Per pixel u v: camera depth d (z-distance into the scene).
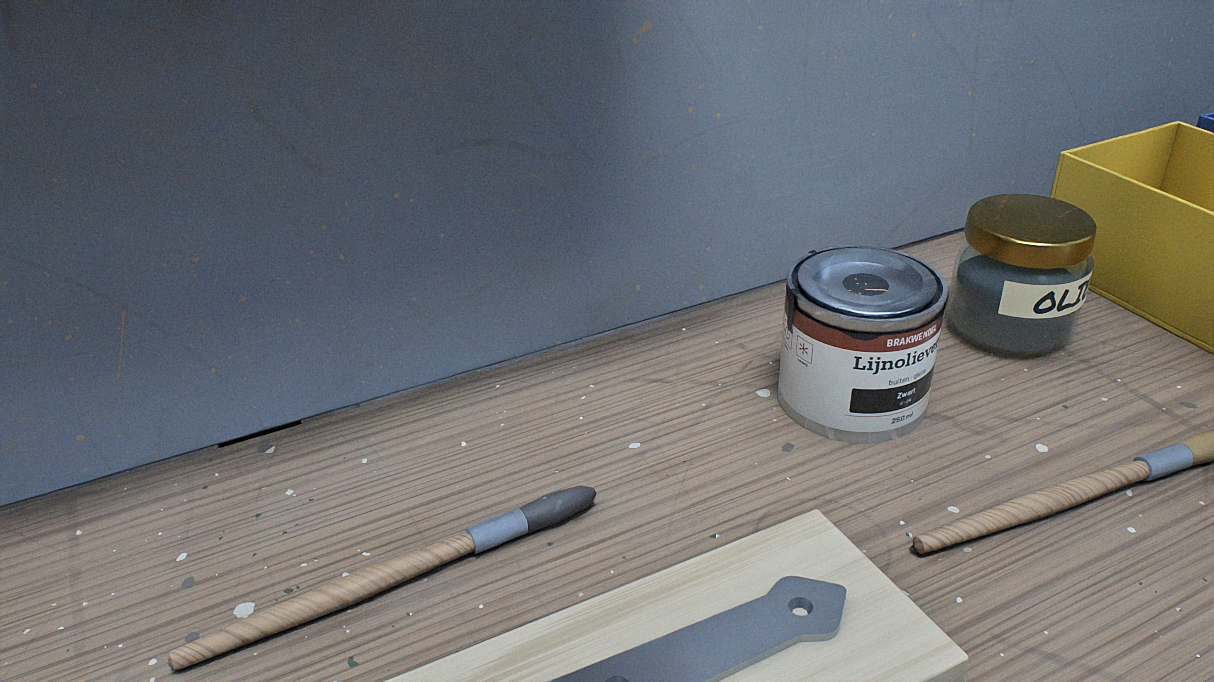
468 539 0.426
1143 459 0.457
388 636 0.395
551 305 0.555
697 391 0.531
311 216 0.467
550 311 0.557
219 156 0.435
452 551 0.422
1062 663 0.376
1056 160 0.696
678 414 0.514
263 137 0.440
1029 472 0.469
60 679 0.382
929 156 0.637
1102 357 0.549
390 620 0.402
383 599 0.412
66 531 0.451
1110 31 0.659
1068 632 0.389
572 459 0.486
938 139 0.633
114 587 0.421
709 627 0.367
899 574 0.417
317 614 0.399
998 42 0.617
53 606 0.413
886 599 0.382
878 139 0.609
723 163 0.564
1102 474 0.450
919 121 0.618
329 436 0.506
